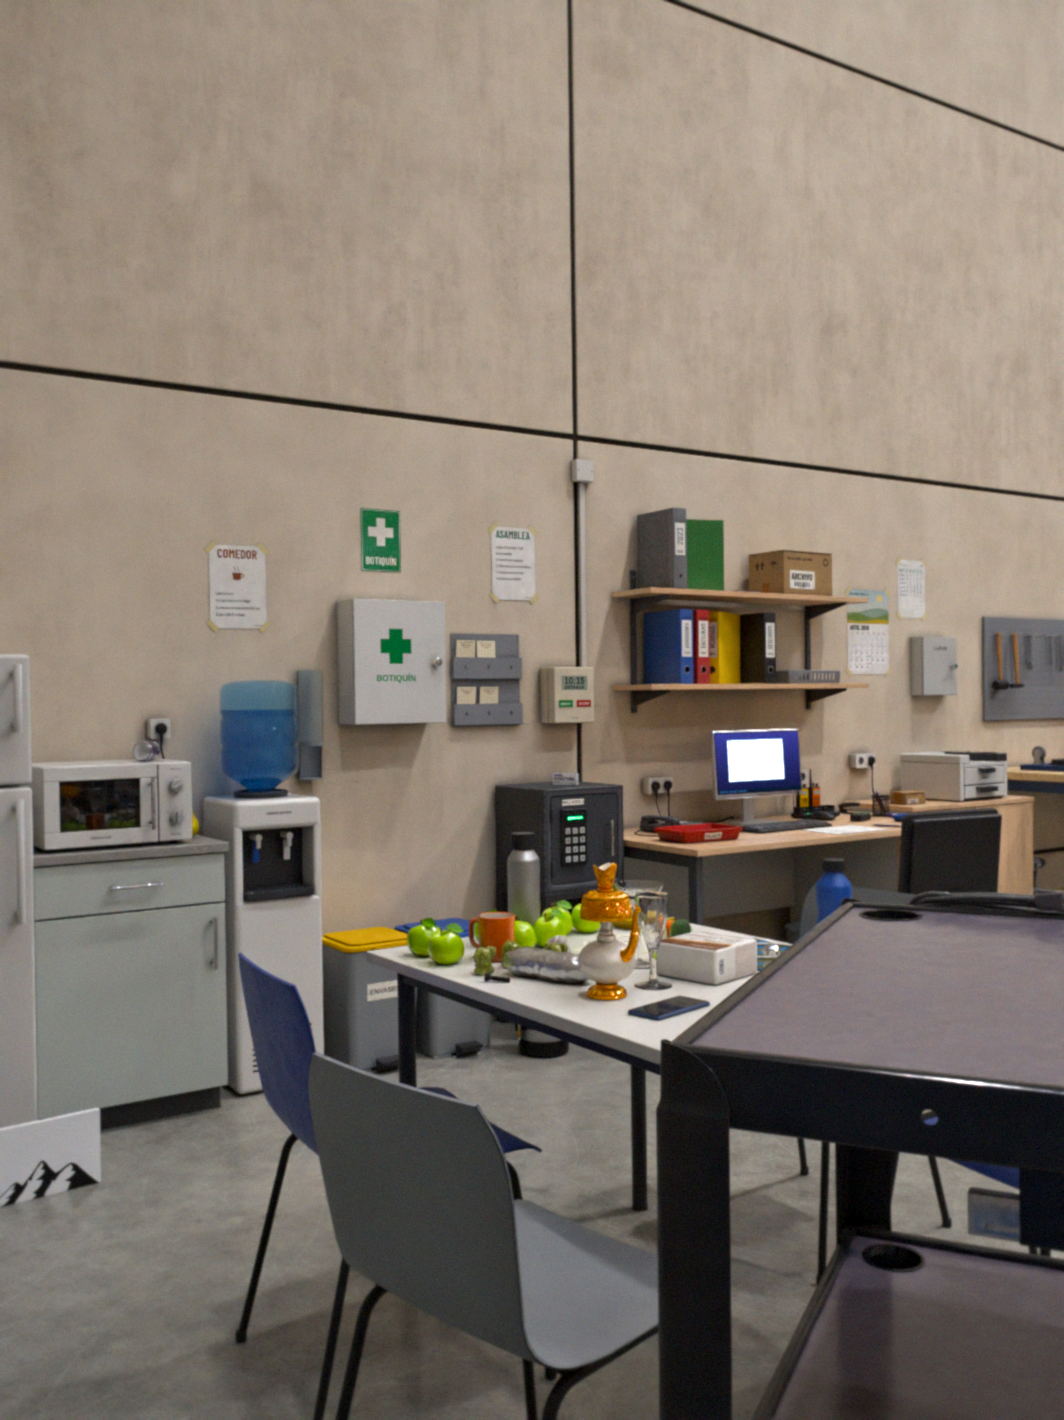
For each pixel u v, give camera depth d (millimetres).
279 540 4554
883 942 1239
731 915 5754
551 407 5206
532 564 5152
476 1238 1575
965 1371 1158
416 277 4859
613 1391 2340
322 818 4647
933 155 6515
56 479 4129
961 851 4331
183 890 3907
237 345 4467
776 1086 831
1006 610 6849
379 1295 1867
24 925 3472
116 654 4236
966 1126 780
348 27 4701
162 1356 2488
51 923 3692
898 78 6367
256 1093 4161
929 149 6498
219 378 4431
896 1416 1087
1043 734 7030
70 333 4153
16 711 3404
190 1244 3003
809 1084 822
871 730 6264
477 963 2546
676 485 5573
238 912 4101
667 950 2492
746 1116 840
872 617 6264
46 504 4112
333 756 4671
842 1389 1131
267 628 4529
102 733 4211
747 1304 2669
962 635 6646
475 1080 4272
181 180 4356
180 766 3934
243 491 4479
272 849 4275
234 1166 3506
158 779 3897
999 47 6810
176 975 3896
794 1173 3400
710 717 5683
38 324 4098
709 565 5423
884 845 5340
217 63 4425
